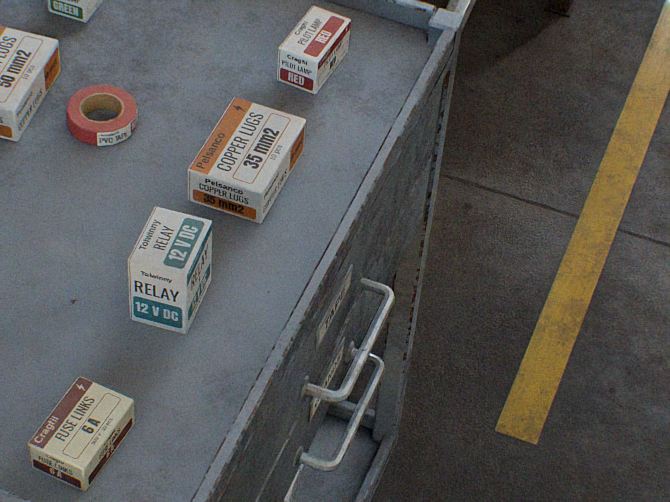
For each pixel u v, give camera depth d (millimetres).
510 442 2319
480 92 2797
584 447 2321
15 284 1369
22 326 1340
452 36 1576
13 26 1581
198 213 1435
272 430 1360
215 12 1614
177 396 1303
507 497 2257
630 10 2966
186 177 1463
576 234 2590
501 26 2914
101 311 1356
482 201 2627
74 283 1374
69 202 1434
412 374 2387
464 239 2570
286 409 1387
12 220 1416
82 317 1350
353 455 2058
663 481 2291
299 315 1333
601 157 2711
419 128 1569
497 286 2510
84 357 1323
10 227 1410
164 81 1544
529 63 2854
